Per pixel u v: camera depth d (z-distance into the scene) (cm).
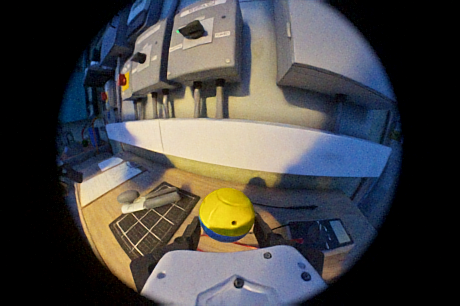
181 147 22.6
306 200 24.7
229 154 20.0
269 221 20.0
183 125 20.5
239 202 9.9
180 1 14.5
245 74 22.5
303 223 14.8
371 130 15.9
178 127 21.0
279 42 14.3
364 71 5.6
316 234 11.1
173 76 17.4
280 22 10.7
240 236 8.2
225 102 26.3
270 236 7.2
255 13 14.3
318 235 10.5
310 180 28.8
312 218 18.1
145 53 16.3
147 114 35.3
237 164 20.3
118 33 14.4
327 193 25.3
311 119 21.6
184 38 13.5
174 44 14.5
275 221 19.8
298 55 9.0
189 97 28.3
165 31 13.8
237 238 8.1
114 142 62.8
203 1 9.2
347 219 13.5
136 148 49.7
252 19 15.5
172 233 15.3
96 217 10.3
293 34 7.9
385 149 8.4
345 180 24.5
